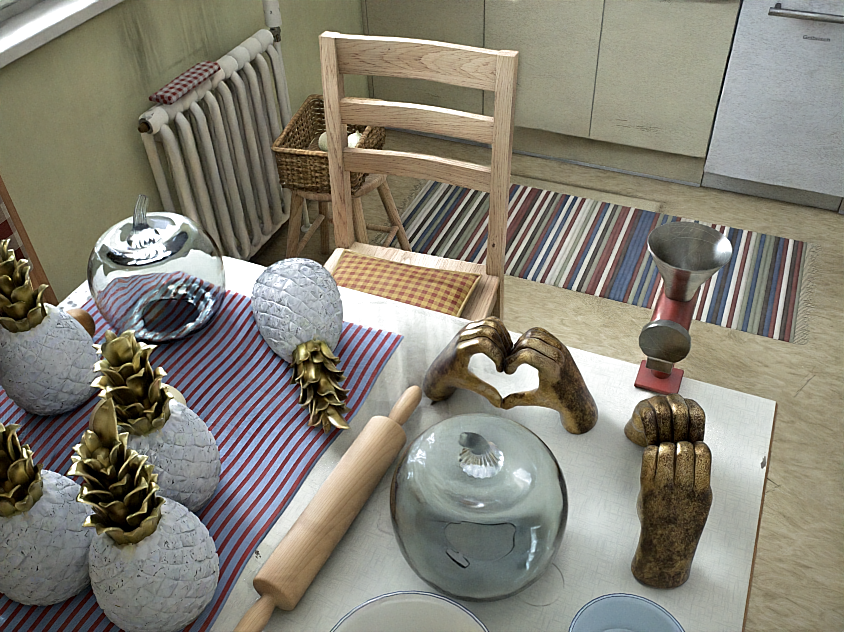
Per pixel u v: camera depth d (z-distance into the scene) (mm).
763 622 1645
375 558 939
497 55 1507
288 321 1104
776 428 2019
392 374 1160
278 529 973
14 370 1044
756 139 2567
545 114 2831
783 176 2608
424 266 1832
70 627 888
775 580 1713
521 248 2601
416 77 1615
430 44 1558
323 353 1097
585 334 2299
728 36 2414
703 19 2413
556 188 2865
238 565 937
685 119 2634
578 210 2748
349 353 1194
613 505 980
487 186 1680
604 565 921
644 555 888
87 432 736
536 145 3002
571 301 2408
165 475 910
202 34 2110
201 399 1136
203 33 2112
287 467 1040
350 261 1807
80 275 1916
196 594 842
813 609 1661
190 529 836
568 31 2606
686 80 2551
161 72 2002
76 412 1127
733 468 1014
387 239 2355
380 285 1717
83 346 1090
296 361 1097
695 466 865
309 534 903
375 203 2837
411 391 1079
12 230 1623
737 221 2676
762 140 2561
